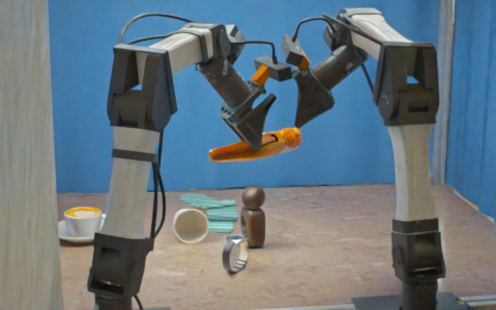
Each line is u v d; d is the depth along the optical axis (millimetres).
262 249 1921
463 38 2310
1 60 543
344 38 1609
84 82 2298
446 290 1685
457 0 2327
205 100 2351
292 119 2398
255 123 1648
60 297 1024
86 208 2024
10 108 619
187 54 1472
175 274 1769
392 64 1402
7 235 545
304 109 1703
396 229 1443
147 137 1361
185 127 2363
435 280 1440
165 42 1444
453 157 2415
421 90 1424
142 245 1369
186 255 1881
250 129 1648
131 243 1344
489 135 2133
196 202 2269
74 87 2301
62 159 2347
